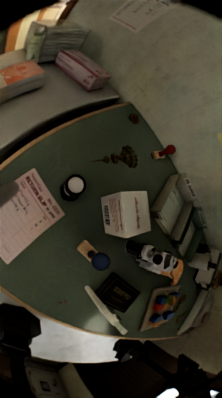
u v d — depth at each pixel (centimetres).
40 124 18.9
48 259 18.5
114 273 24.5
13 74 9.3
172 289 37.2
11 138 15.3
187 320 45.4
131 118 32.5
